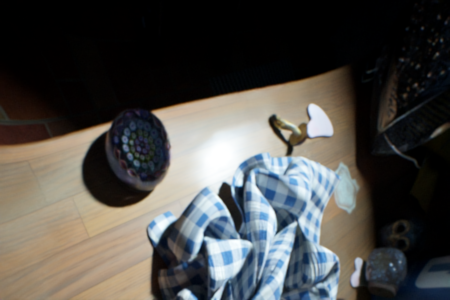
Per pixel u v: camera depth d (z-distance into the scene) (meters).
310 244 0.340
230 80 1.444
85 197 0.269
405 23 0.476
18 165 0.239
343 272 0.496
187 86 1.315
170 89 1.268
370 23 1.743
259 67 1.553
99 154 0.275
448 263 0.469
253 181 0.330
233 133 0.364
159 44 1.146
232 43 1.323
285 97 0.417
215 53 1.362
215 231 0.330
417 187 0.631
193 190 0.333
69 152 0.260
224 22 1.267
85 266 0.270
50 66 1.018
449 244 0.755
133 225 0.295
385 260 0.472
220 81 1.410
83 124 1.071
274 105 0.404
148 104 1.213
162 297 0.309
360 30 1.774
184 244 0.281
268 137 0.397
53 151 0.253
